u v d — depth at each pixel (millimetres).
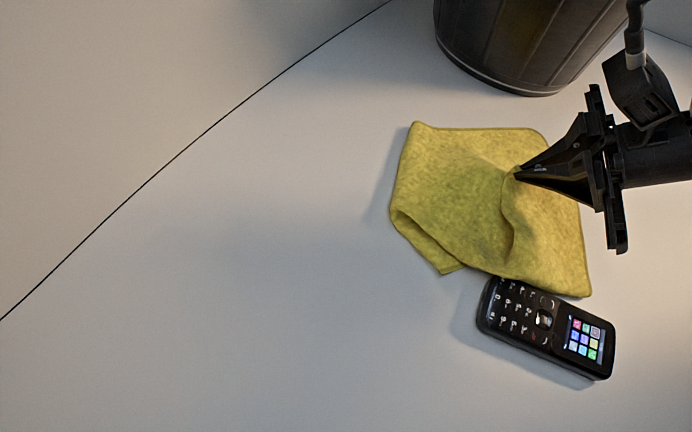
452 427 238
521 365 264
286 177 347
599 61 525
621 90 192
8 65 175
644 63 183
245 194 334
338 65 445
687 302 298
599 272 312
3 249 227
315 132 380
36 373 233
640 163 234
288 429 233
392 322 280
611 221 242
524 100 439
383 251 312
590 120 272
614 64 203
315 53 456
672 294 302
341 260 306
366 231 322
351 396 248
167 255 297
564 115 432
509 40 369
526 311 272
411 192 323
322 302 285
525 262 277
